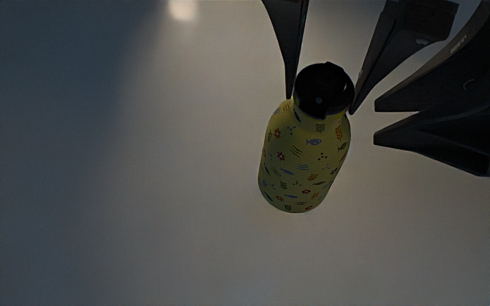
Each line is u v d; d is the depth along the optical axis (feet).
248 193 1.572
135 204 1.571
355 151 1.632
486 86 0.770
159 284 1.434
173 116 1.740
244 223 1.521
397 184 1.562
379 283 1.402
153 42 1.929
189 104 1.763
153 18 2.000
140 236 1.514
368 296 1.385
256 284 1.421
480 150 0.889
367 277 1.414
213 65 1.851
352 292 1.394
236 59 1.861
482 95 0.776
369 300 1.379
